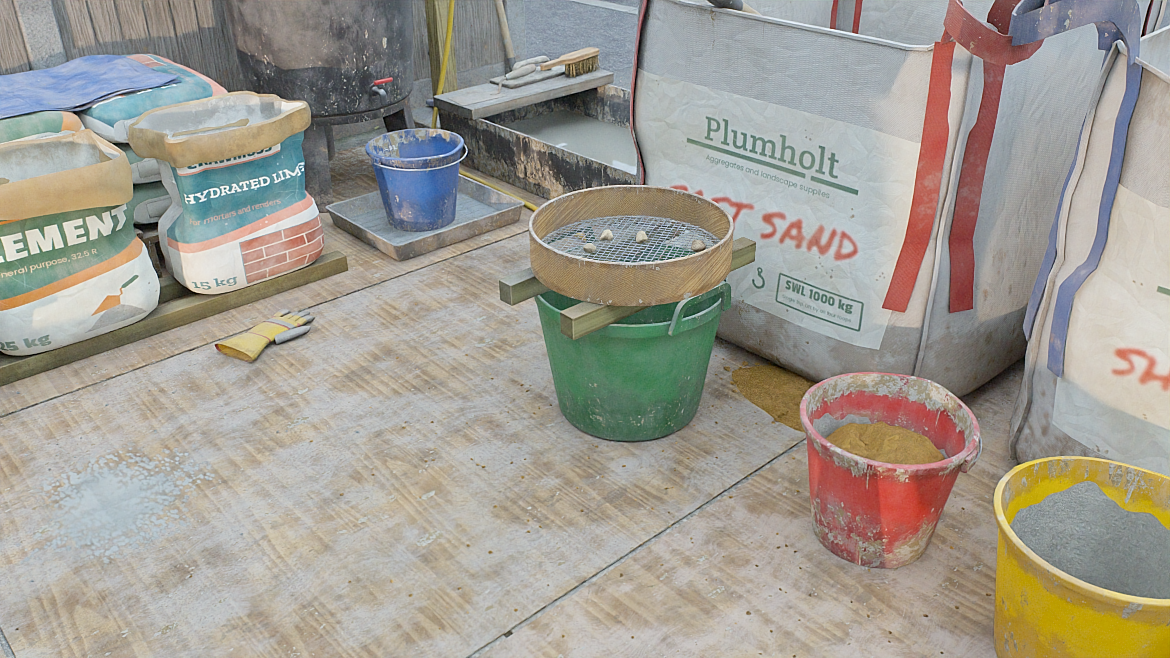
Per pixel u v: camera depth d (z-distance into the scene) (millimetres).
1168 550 1473
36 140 2331
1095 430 1701
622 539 1766
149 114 2477
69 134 2358
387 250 2821
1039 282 1802
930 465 1543
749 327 2230
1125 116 1536
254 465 1972
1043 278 1784
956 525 1788
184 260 2461
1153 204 1523
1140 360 1609
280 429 2081
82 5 3044
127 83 2641
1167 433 1604
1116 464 1503
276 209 2539
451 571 1700
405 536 1780
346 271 2753
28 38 2957
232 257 2488
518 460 1976
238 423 2103
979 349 2040
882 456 1667
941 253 1897
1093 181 1626
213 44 3356
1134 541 1515
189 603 1641
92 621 1608
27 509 1860
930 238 1885
